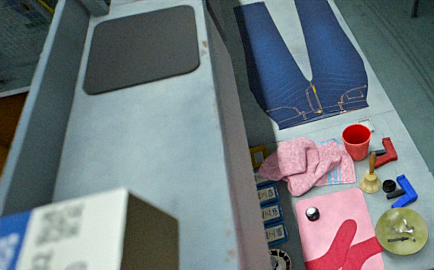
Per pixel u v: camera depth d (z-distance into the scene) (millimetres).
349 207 806
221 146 336
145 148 338
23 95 1045
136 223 226
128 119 362
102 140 346
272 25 1246
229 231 282
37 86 336
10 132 1149
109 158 333
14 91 1023
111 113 368
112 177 319
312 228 779
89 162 331
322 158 872
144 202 243
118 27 456
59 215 216
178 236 280
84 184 316
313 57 1129
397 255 736
